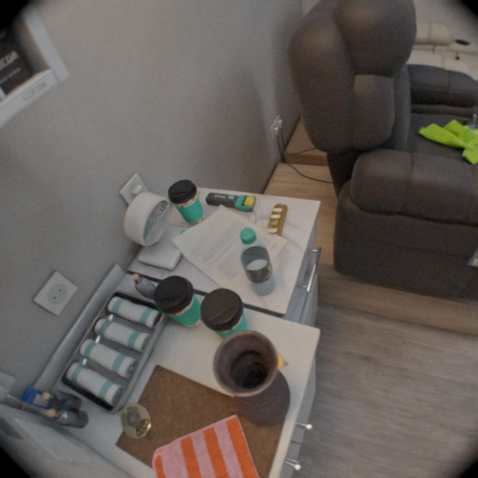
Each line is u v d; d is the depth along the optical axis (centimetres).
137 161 81.0
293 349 59.3
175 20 82.6
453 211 71.9
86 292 71.9
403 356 131.1
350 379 130.3
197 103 102.3
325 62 66.2
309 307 113.0
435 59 118.3
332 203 162.7
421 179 72.2
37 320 59.9
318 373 135.3
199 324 67.5
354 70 67.7
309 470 110.1
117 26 64.6
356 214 88.3
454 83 105.2
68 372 61.2
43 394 52.8
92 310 72.9
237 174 143.3
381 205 80.5
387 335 139.2
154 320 66.6
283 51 174.0
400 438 109.8
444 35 153.4
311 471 109.7
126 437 53.6
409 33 60.9
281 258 74.6
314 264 80.8
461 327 125.9
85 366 63.0
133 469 49.8
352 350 138.6
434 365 124.9
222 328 52.8
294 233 79.0
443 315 123.7
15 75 25.5
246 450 47.9
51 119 55.5
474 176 69.2
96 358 62.5
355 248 100.5
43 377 61.1
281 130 188.0
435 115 113.5
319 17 65.4
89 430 56.0
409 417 114.1
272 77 164.4
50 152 56.9
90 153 66.3
